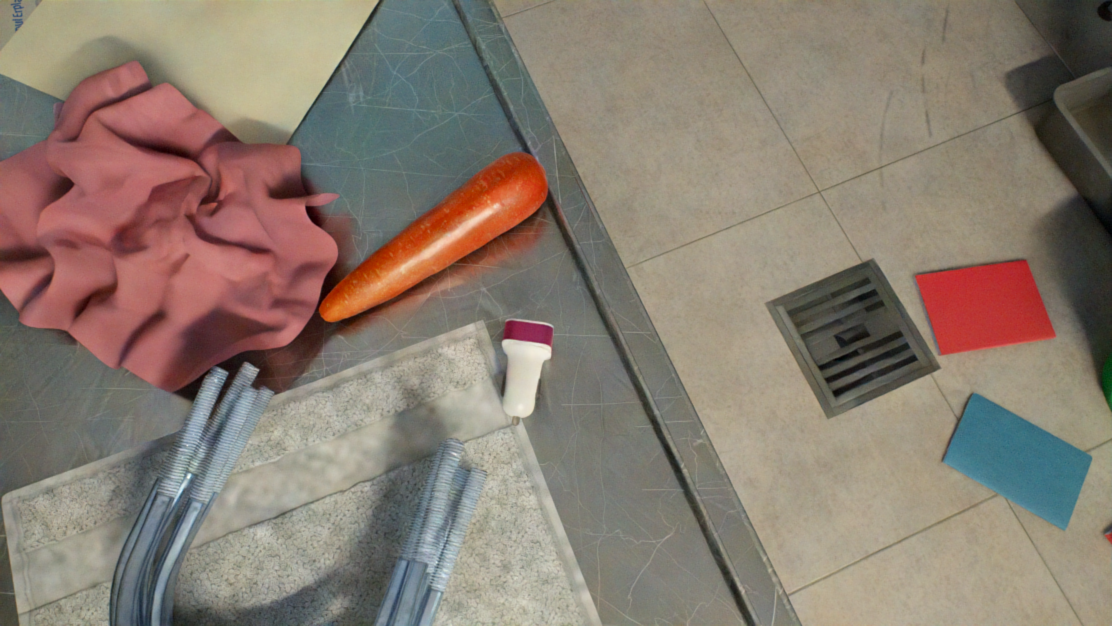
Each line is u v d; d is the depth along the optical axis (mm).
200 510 371
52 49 510
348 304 430
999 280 1322
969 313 1301
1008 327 1294
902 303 1317
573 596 396
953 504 1204
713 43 1495
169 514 376
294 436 422
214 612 391
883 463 1224
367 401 429
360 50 515
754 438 1235
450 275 460
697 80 1465
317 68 508
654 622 396
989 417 1245
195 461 381
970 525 1194
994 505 1205
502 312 452
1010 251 1353
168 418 429
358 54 514
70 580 395
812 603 1152
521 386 413
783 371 1274
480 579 398
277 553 401
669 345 1286
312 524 406
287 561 400
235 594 394
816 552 1177
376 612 392
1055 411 1257
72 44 512
